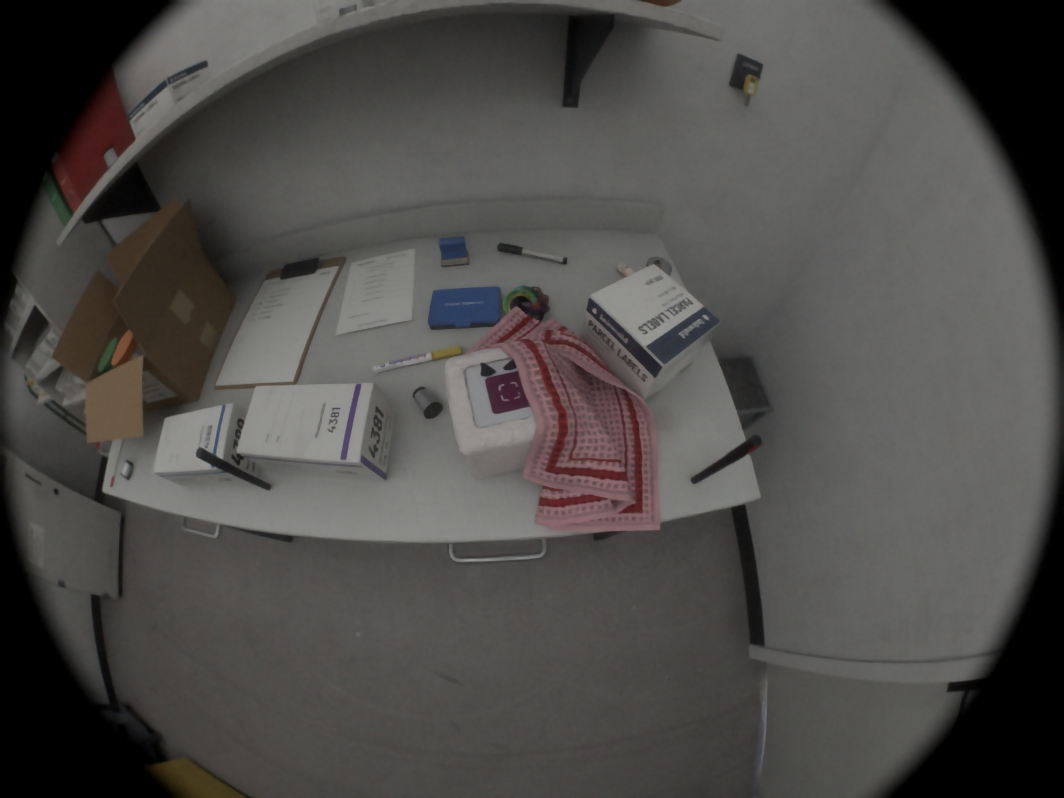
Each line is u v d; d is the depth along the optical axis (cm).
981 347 21.6
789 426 91.7
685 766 69.8
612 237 64.5
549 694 91.6
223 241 52.3
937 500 33.3
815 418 79.4
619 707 88.0
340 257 60.7
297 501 38.0
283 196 48.9
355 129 41.5
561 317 53.2
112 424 27.9
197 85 15.6
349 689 86.0
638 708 87.2
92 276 27.9
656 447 42.7
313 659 89.9
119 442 37.9
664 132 47.0
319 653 91.8
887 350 50.5
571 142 50.0
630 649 99.8
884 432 52.6
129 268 34.8
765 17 19.8
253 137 35.0
